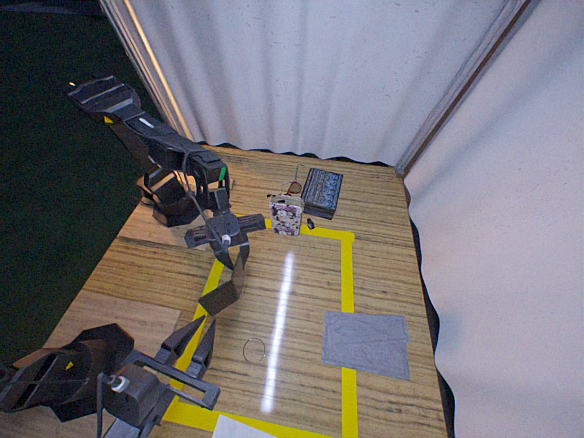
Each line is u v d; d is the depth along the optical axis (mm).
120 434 220
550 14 381
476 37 510
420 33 524
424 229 704
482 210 485
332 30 561
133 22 620
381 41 568
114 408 201
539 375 315
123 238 718
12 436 443
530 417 337
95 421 458
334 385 505
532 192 383
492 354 398
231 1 537
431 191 662
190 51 664
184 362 528
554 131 361
